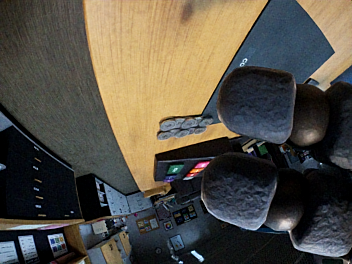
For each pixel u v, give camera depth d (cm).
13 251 35.2
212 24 9.1
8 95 36.5
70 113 96.9
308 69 19.0
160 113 19.1
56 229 119.2
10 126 47.5
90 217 204.9
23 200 53.4
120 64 9.6
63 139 118.5
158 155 32.4
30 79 45.0
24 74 38.4
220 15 8.3
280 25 9.6
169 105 18.3
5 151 41.9
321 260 14.1
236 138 45.8
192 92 17.5
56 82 63.6
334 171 615.3
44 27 27.3
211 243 613.5
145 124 20.0
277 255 299.2
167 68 12.4
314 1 6.1
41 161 91.0
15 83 36.4
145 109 16.9
